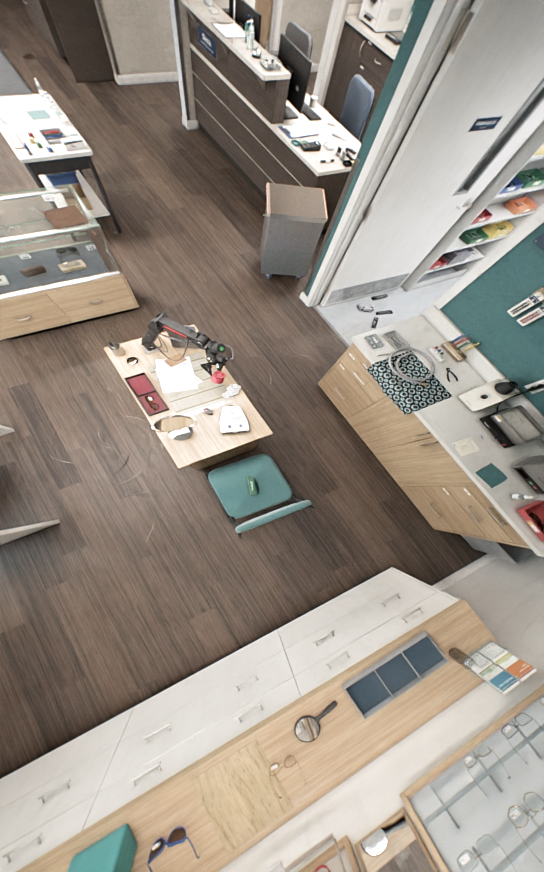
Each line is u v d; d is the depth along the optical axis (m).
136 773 1.247
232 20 2.535
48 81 3.623
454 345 1.747
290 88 2.545
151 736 1.423
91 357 2.499
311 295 2.784
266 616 2.024
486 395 1.573
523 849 0.828
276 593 2.078
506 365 1.638
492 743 1.098
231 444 1.633
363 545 2.254
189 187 3.304
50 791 1.299
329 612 1.871
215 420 1.668
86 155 2.259
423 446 1.813
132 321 2.659
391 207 1.959
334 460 2.450
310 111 2.765
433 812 0.976
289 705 1.260
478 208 2.239
